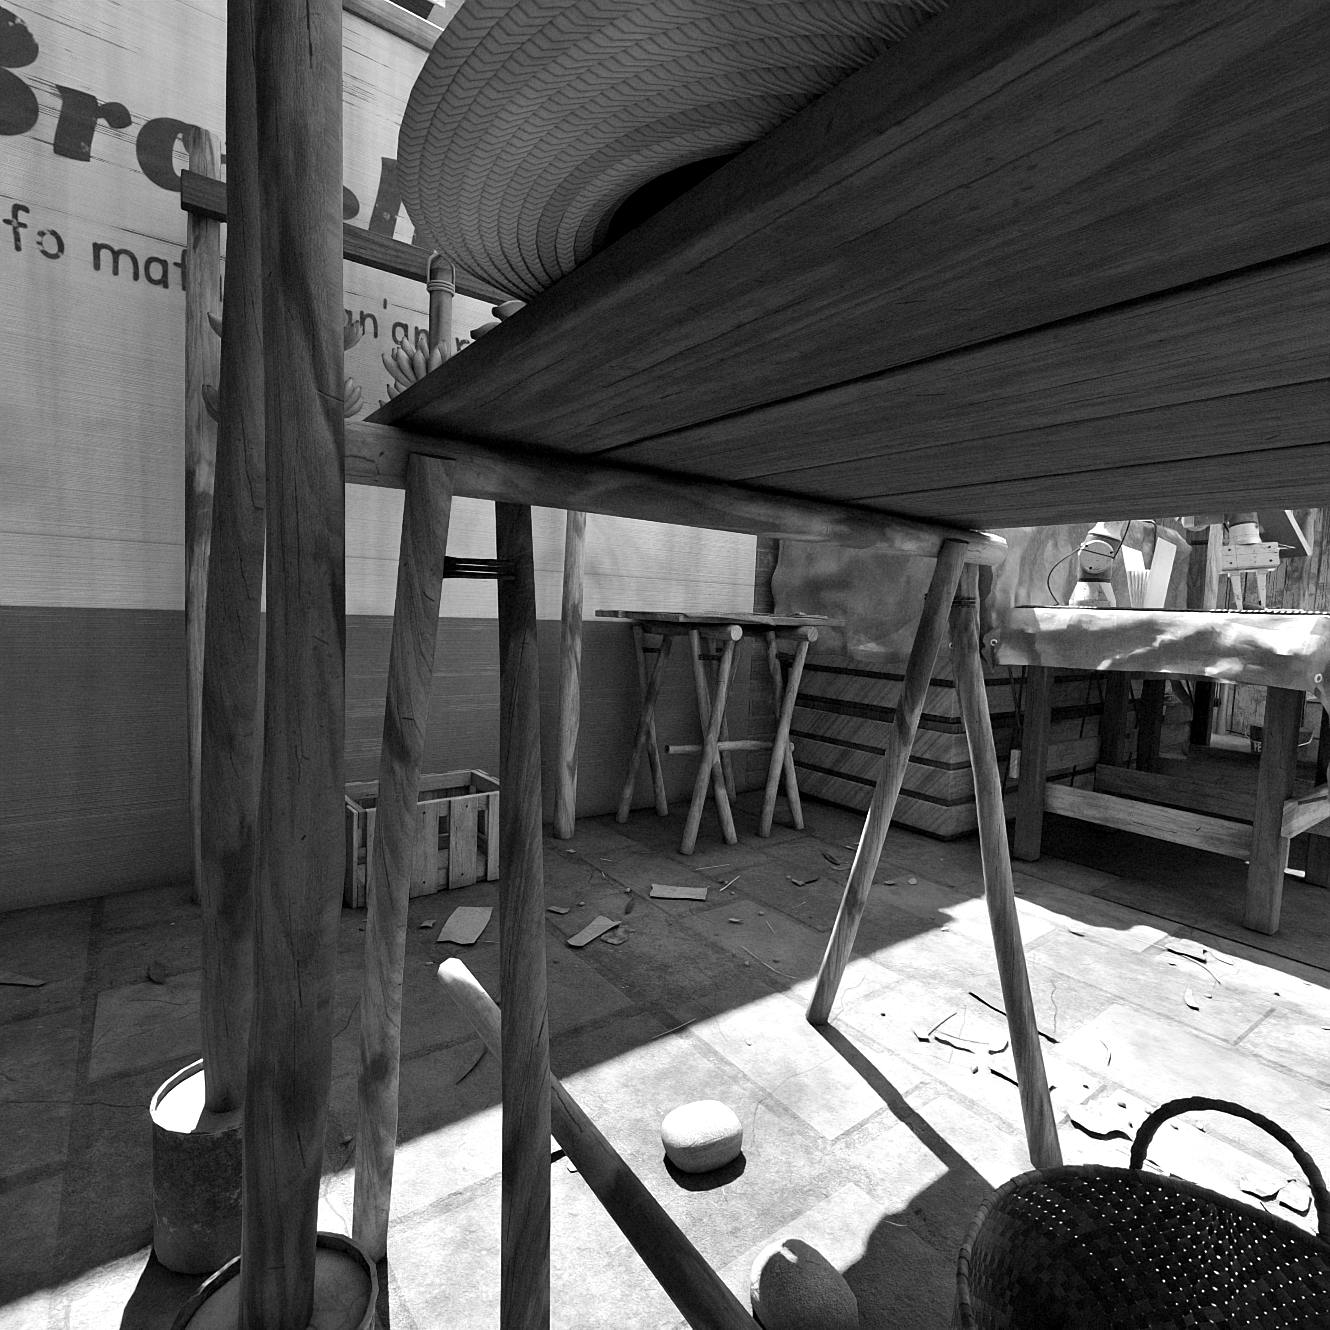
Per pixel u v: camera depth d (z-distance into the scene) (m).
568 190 0.286
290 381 0.481
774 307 0.330
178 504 1.772
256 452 0.698
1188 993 1.489
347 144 1.929
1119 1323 0.721
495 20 0.224
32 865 1.661
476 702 2.276
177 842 1.827
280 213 0.467
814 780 2.891
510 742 0.623
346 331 1.602
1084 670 2.791
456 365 0.470
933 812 2.464
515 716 0.627
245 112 0.636
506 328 0.408
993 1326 0.706
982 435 0.543
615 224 0.348
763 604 2.999
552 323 0.366
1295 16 0.163
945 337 0.357
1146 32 0.169
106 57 1.624
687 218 0.276
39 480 1.615
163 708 1.786
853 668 2.732
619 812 2.509
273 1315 0.552
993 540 1.108
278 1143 0.534
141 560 1.738
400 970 0.708
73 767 1.691
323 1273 0.627
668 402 0.490
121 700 1.735
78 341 1.635
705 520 0.770
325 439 0.497
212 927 0.775
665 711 2.732
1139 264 0.277
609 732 2.587
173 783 1.812
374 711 2.091
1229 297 0.302
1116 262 0.277
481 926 1.657
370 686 2.078
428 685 0.625
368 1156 0.766
